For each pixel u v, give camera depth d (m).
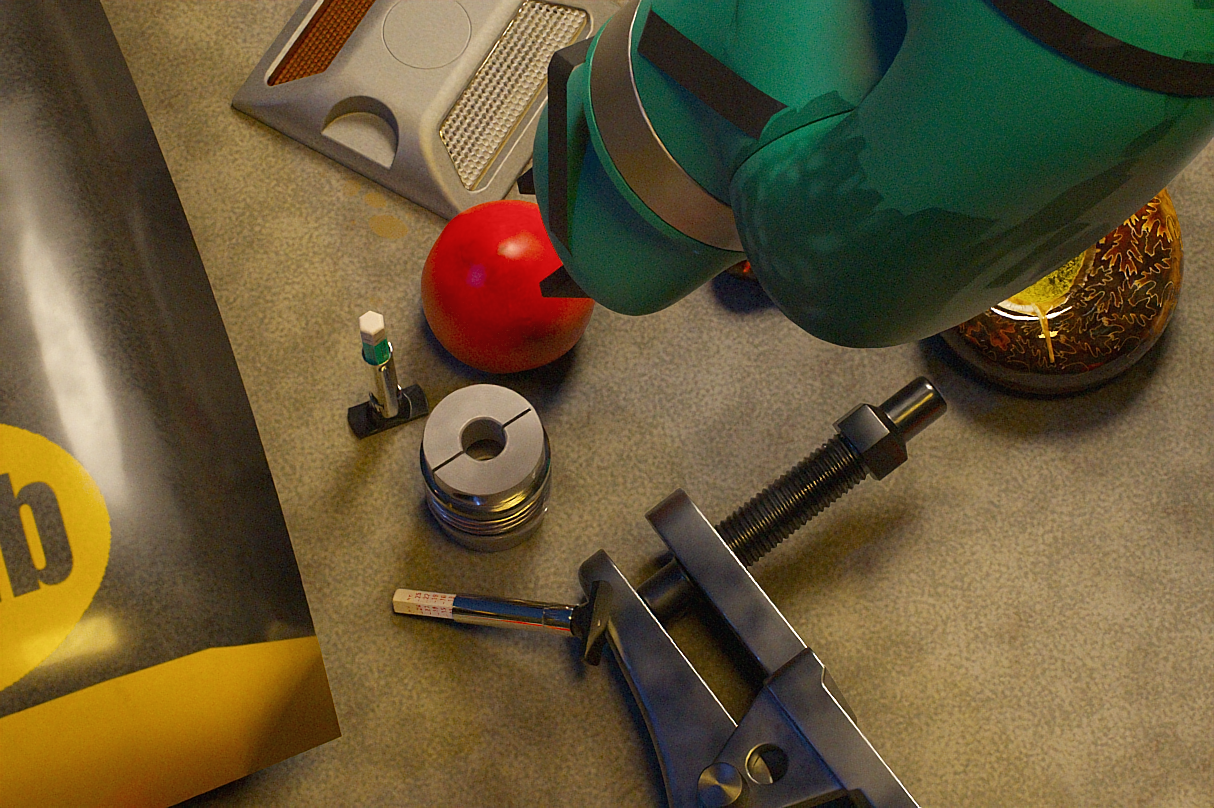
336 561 0.971
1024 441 0.986
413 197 1.020
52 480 0.894
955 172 0.668
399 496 0.980
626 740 0.946
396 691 0.953
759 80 0.733
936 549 0.971
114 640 0.881
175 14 1.054
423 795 0.940
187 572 0.892
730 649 0.958
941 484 0.980
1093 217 0.690
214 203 1.024
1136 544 0.971
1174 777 0.940
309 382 0.997
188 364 0.935
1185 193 1.022
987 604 0.963
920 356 0.998
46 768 0.878
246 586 0.905
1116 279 0.970
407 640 0.960
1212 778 0.940
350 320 1.006
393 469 0.984
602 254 0.824
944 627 0.960
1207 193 1.022
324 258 1.015
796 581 0.967
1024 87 0.645
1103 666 0.955
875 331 0.740
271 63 1.039
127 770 0.885
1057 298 0.974
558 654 0.958
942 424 0.988
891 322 0.734
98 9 1.001
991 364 0.973
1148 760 0.942
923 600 0.964
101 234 0.940
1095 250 0.974
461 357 0.976
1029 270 0.717
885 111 0.677
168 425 0.915
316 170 1.028
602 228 0.819
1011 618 0.961
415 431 0.989
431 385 0.996
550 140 0.821
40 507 0.891
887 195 0.684
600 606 0.930
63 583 0.883
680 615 0.944
